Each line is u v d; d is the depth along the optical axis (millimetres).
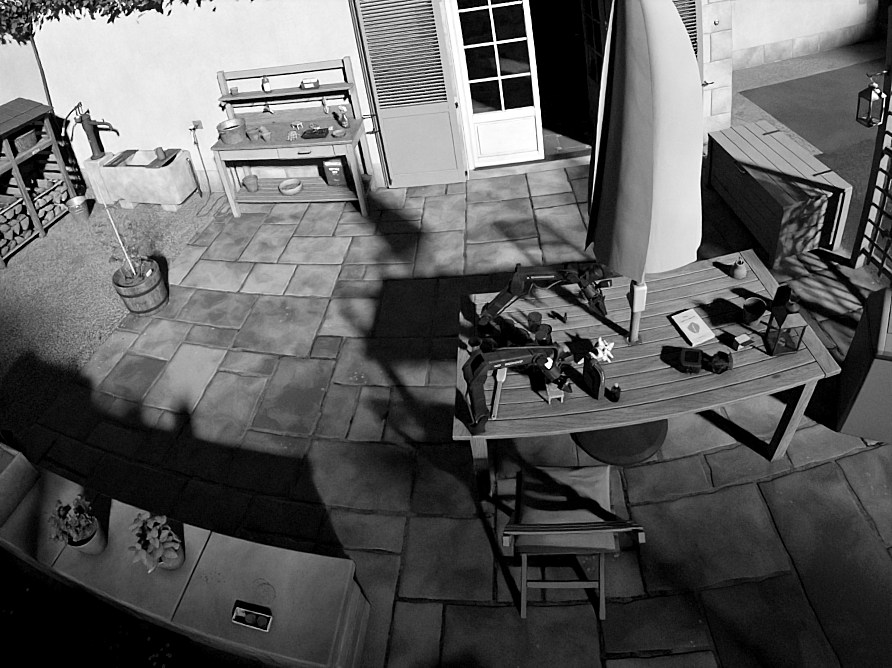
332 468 1836
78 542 1006
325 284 3448
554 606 990
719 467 1334
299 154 4375
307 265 3727
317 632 810
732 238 2814
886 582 629
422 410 2155
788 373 1182
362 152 4855
